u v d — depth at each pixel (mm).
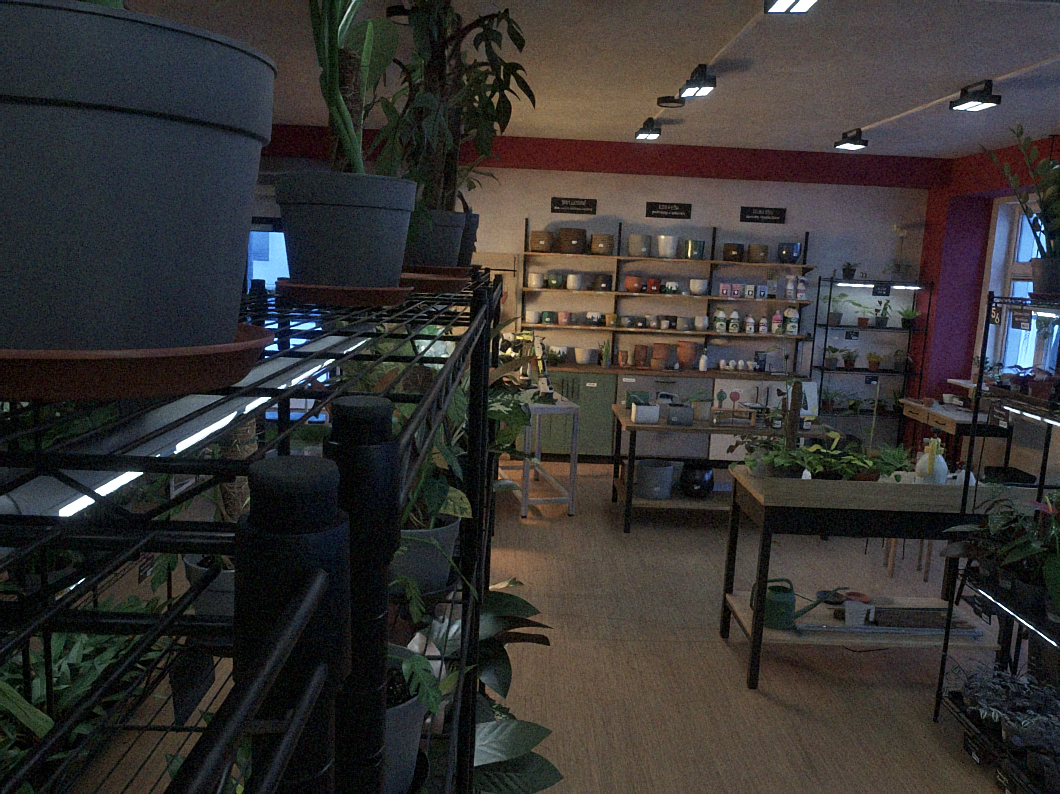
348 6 1063
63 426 2701
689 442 7727
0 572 173
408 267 2473
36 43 309
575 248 7575
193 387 373
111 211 337
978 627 3950
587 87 5105
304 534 179
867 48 3918
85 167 328
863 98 5048
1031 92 4675
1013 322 3116
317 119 6893
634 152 7372
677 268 7935
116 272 344
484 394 1304
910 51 3936
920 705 3688
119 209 338
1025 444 6894
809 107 5406
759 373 7856
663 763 3172
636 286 7681
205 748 114
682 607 4621
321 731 192
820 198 7864
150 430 449
